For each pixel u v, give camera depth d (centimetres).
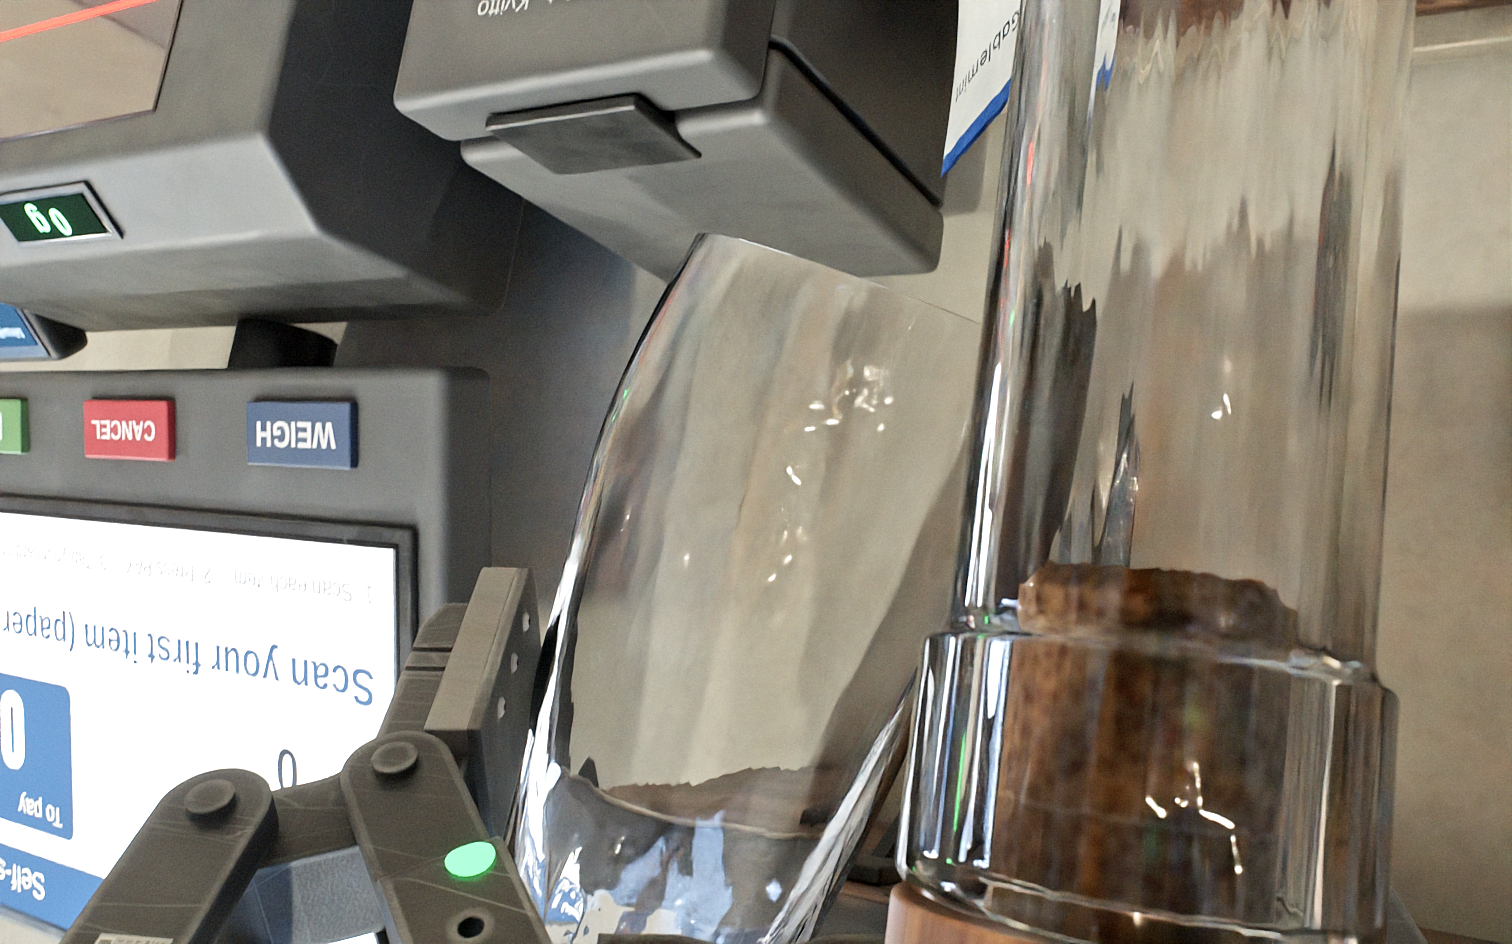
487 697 15.2
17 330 70.9
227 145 44.4
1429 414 43.1
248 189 45.5
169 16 47.6
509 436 64.4
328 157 45.7
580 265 64.6
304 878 13.6
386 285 50.9
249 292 55.1
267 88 43.7
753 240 48.3
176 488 53.8
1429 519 42.4
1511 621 40.6
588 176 44.3
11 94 52.5
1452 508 42.2
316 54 45.1
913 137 46.7
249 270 51.6
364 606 47.3
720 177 42.7
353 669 47.8
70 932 11.9
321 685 48.8
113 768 56.3
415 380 46.1
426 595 46.3
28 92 51.8
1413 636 41.9
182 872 12.6
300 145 44.7
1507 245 43.1
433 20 41.7
